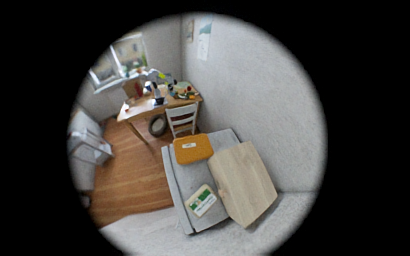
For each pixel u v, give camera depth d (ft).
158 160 4.075
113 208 2.374
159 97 2.525
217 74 1.752
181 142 1.364
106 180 2.971
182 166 1.404
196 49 2.054
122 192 2.919
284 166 0.857
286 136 0.773
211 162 1.191
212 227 0.977
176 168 1.375
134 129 3.134
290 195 0.683
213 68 1.779
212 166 1.194
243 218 0.631
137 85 2.513
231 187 0.810
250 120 1.374
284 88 0.594
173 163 1.463
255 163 0.978
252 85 1.035
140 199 2.969
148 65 3.786
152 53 3.043
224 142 1.734
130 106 2.650
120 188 2.990
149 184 3.411
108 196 2.593
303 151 0.561
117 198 2.695
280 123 0.820
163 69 4.301
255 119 1.252
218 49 1.257
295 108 0.558
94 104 3.416
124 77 3.401
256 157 1.026
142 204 2.870
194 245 0.654
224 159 0.972
